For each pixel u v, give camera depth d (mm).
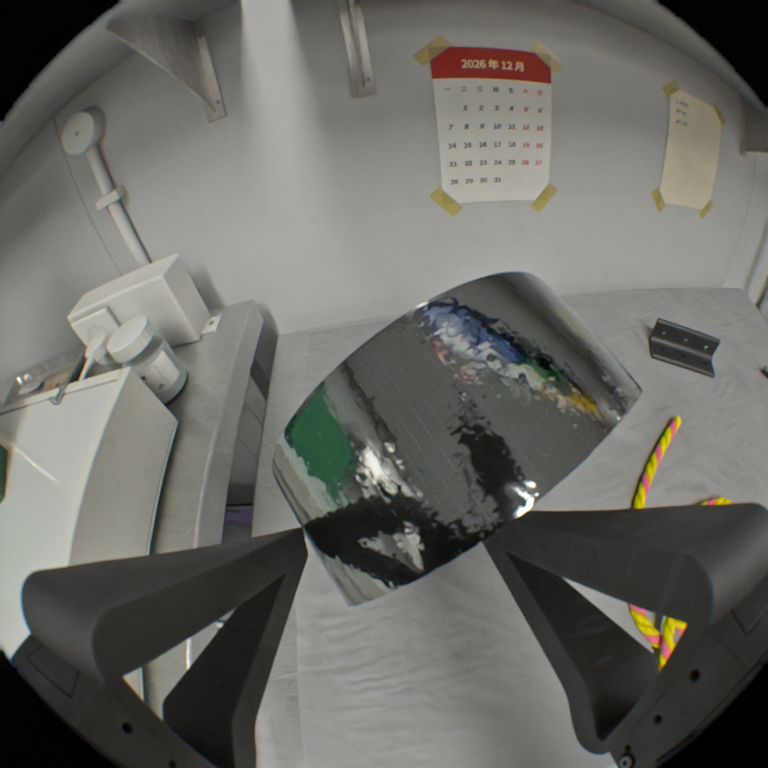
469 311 76
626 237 440
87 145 231
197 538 237
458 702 188
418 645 226
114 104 221
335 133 326
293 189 374
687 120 259
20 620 92
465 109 308
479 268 487
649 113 273
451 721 177
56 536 146
